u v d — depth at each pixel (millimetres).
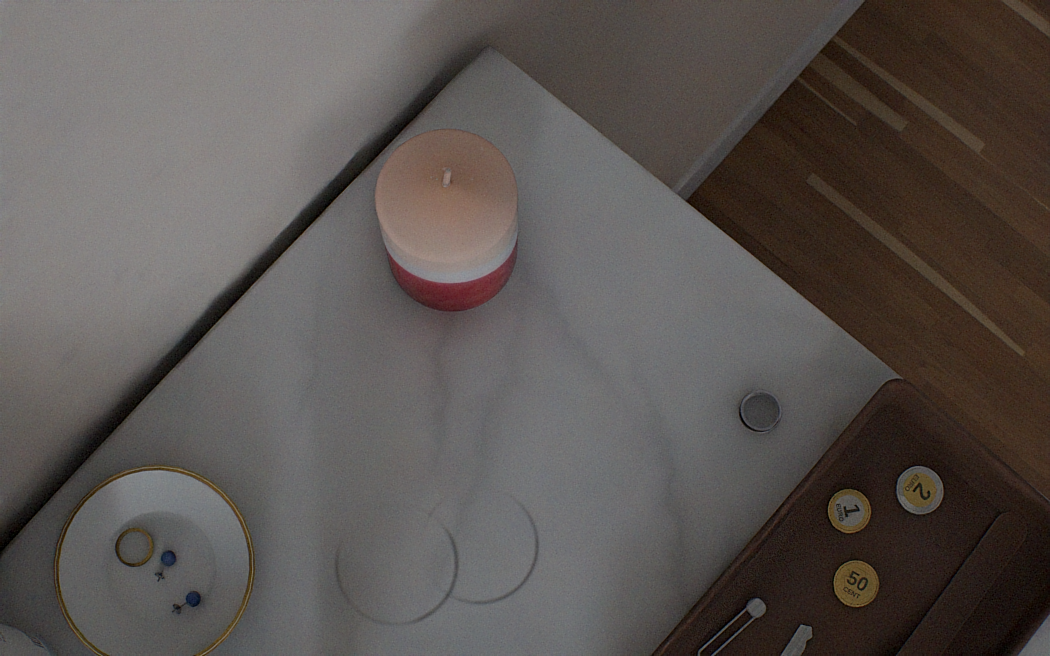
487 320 807
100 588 756
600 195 829
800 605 759
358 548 770
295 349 802
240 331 804
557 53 1013
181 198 697
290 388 795
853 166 1757
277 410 792
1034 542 769
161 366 815
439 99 846
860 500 773
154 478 766
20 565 765
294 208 820
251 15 633
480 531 774
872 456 782
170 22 583
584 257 818
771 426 784
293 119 741
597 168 834
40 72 531
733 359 802
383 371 799
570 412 793
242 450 785
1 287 612
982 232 1734
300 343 803
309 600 762
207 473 781
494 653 755
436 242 727
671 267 817
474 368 799
